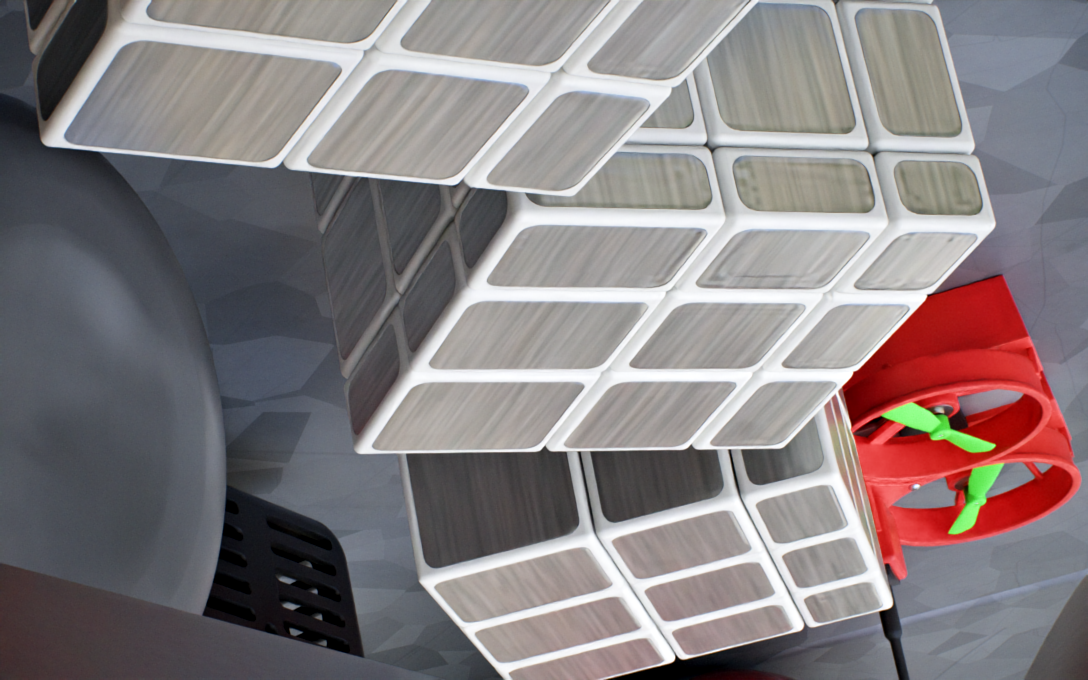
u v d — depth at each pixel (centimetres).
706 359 34.4
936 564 59.4
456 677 60.5
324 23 26.5
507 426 35.2
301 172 40.6
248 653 10.0
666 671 62.5
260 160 28.5
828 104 32.5
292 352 45.6
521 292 32.1
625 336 33.5
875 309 34.0
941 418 47.7
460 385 33.9
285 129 28.0
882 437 49.1
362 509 51.7
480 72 27.7
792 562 41.1
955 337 47.5
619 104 28.7
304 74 27.2
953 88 33.3
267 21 26.3
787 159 32.0
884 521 48.8
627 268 31.9
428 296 32.8
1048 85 42.1
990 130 43.0
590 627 42.0
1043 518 58.1
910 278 33.4
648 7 27.2
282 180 40.7
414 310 33.2
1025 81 41.9
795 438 38.8
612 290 32.4
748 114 32.1
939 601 61.5
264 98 27.4
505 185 29.8
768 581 41.6
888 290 33.6
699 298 32.9
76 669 9.6
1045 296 48.6
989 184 44.6
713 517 39.0
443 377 33.6
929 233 32.5
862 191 32.2
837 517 39.8
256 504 47.4
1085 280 48.3
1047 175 44.7
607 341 33.5
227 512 46.6
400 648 58.3
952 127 33.0
